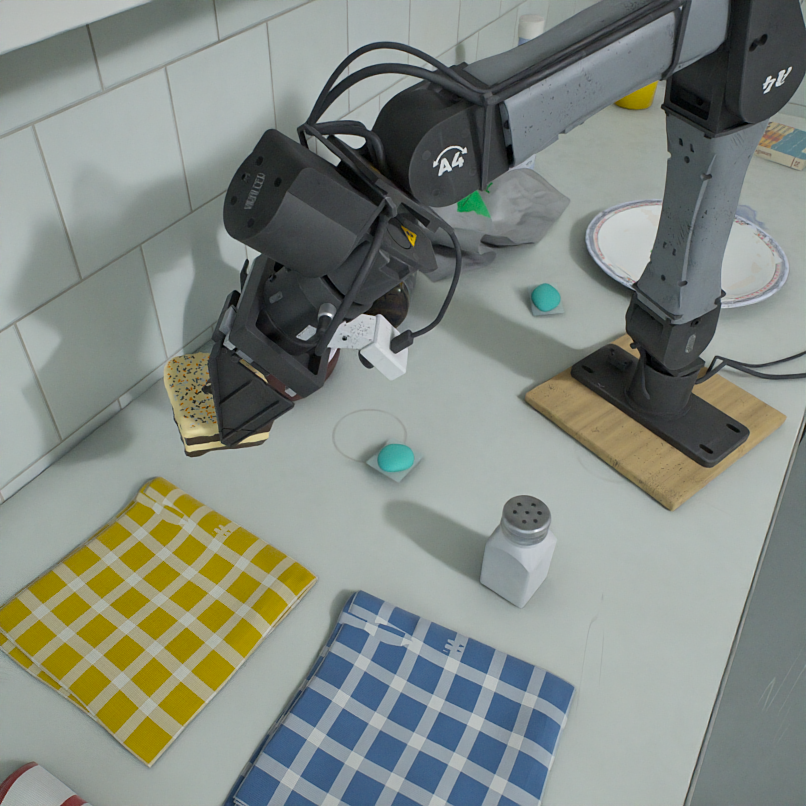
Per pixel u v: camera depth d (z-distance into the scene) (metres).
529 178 1.167
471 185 0.503
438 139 0.468
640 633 0.664
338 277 0.507
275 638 0.652
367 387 0.880
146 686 0.614
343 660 0.633
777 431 0.846
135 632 0.648
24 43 0.307
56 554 0.707
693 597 0.692
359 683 0.620
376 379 0.890
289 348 0.551
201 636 0.647
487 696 0.615
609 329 0.969
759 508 0.767
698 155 0.607
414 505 0.758
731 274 1.050
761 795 1.437
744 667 1.619
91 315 0.761
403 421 0.842
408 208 0.511
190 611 0.663
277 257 0.467
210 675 0.623
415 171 0.474
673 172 0.643
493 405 0.864
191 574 0.690
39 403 0.746
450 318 0.977
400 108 0.483
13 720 0.597
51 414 0.764
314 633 0.656
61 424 0.781
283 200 0.434
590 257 1.086
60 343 0.740
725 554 0.726
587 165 1.287
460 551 0.720
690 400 0.836
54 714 0.601
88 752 0.581
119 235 0.754
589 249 1.062
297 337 0.544
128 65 0.690
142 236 0.781
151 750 0.579
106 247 0.745
